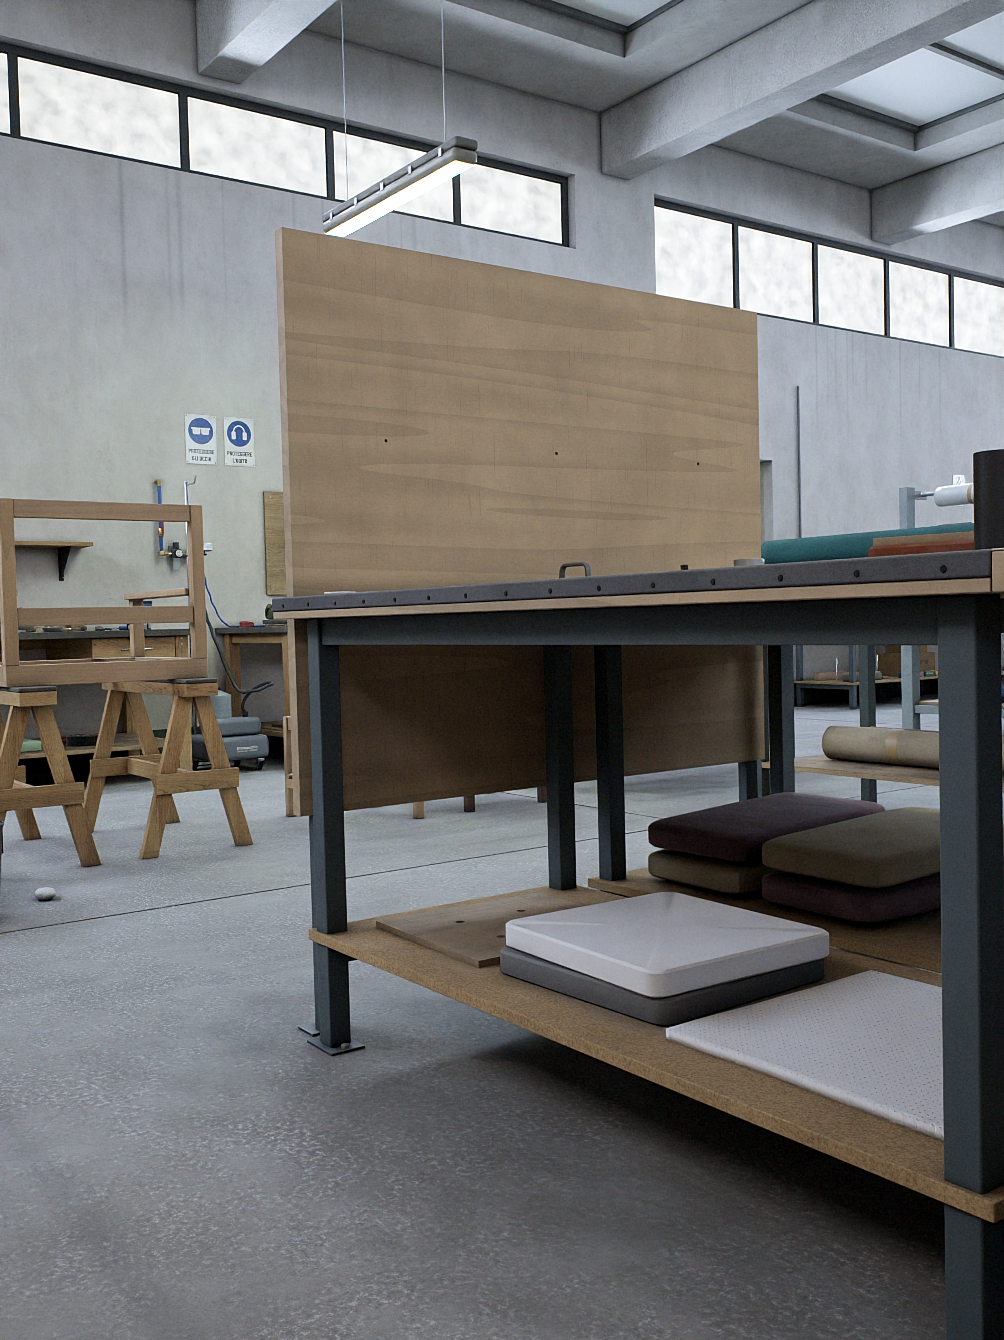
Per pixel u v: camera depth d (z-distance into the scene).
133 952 3.092
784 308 10.800
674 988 1.762
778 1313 1.422
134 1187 1.787
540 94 9.048
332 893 2.336
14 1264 1.577
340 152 8.260
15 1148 1.933
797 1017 1.740
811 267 10.994
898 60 9.072
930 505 11.875
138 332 7.377
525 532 2.706
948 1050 1.251
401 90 8.400
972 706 1.212
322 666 2.316
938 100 9.802
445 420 2.581
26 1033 2.487
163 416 7.474
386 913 3.440
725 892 2.535
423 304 2.545
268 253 7.854
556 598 1.658
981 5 6.951
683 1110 2.014
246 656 7.812
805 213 10.777
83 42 7.162
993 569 1.135
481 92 8.780
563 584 1.640
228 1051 2.351
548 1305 1.451
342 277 2.436
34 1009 2.644
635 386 2.885
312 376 2.401
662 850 2.730
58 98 7.191
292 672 2.403
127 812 5.480
